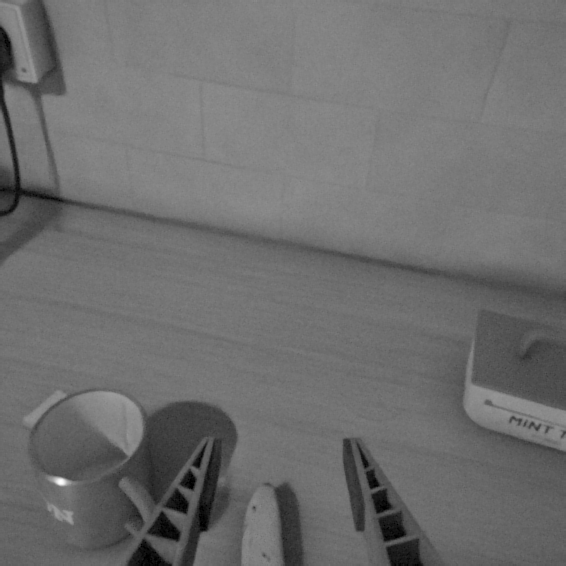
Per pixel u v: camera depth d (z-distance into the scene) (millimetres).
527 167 669
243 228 807
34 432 459
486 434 598
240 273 752
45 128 779
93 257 757
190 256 771
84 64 712
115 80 715
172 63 685
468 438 593
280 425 588
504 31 592
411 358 664
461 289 756
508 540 523
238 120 709
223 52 664
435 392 632
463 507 540
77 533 475
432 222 736
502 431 591
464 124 654
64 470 518
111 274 736
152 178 789
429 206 724
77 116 757
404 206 731
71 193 836
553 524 537
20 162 823
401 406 615
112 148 775
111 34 682
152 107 725
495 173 680
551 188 678
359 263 782
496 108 637
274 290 733
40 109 764
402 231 754
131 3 656
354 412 605
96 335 661
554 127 637
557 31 584
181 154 756
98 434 522
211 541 503
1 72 673
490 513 539
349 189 733
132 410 491
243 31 645
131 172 791
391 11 602
